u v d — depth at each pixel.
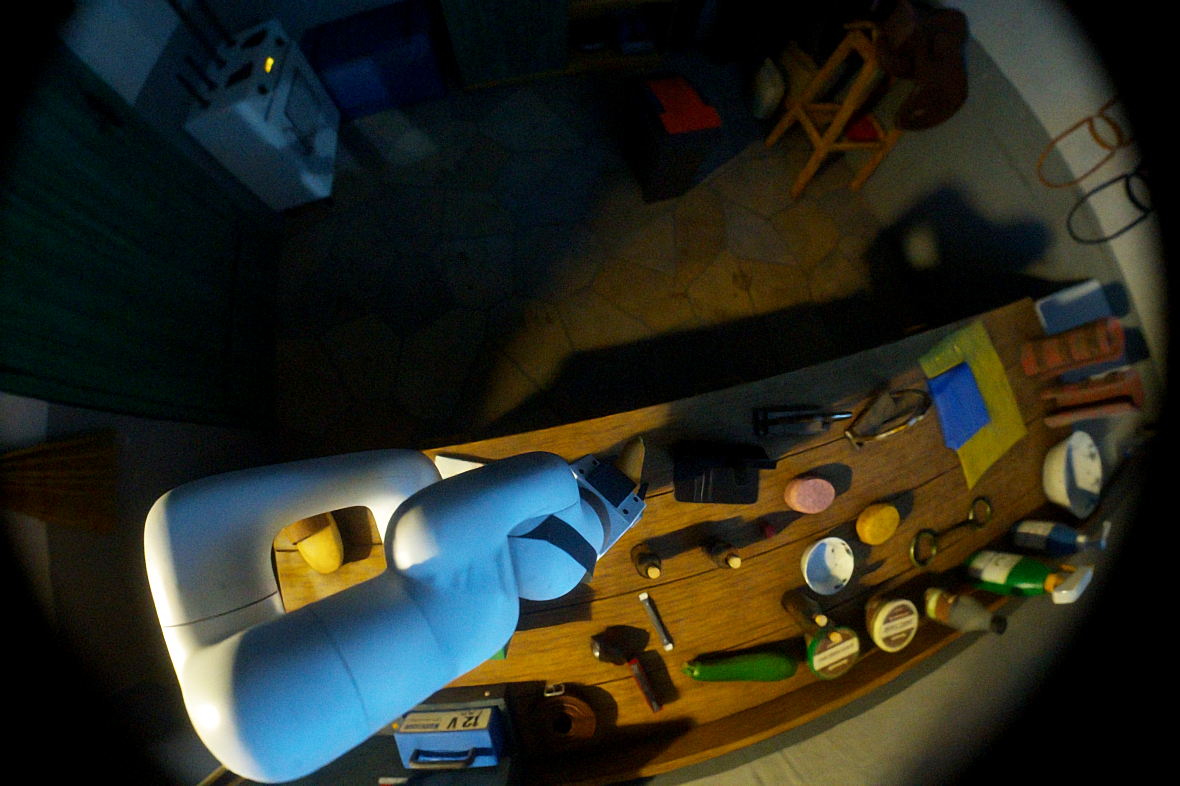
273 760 0.093
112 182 0.780
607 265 1.675
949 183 1.300
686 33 1.994
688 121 1.297
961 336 0.686
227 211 1.336
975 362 0.669
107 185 0.763
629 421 0.645
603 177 1.813
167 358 0.965
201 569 0.160
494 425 1.480
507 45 1.721
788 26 1.964
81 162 0.664
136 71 0.823
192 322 1.098
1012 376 0.658
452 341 1.577
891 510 0.554
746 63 2.107
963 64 0.990
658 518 0.599
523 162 1.841
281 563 0.563
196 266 1.143
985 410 0.622
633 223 1.737
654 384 1.526
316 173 1.550
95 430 0.667
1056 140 0.761
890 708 0.390
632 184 1.802
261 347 1.471
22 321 0.499
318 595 0.550
